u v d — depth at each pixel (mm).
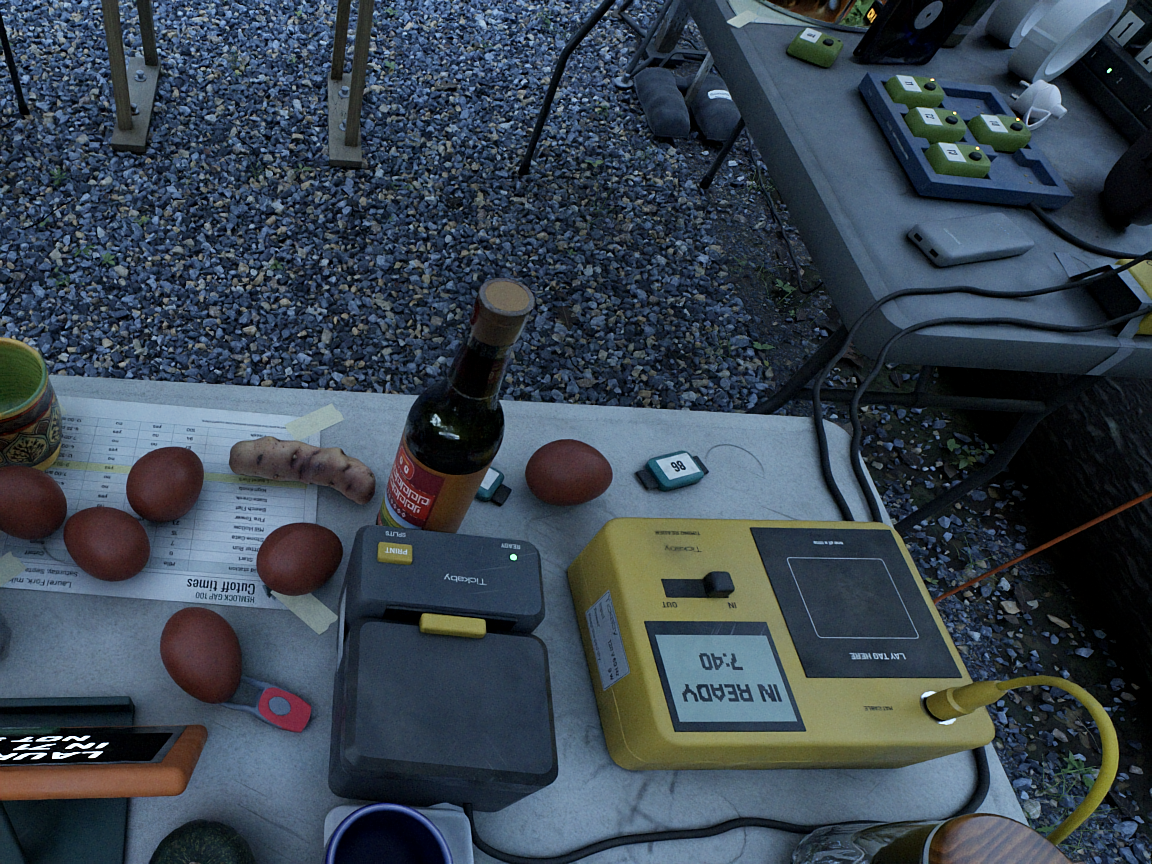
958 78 1015
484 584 449
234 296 1793
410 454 463
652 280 1927
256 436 627
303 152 2103
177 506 543
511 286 371
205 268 1836
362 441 634
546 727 410
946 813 508
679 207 2091
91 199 1933
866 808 506
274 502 595
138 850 462
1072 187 901
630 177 2138
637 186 2114
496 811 480
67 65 2238
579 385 1724
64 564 555
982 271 808
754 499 631
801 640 479
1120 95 970
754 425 673
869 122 944
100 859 452
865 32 1063
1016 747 1354
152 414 631
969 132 905
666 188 2132
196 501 591
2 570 549
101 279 1788
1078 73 1020
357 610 451
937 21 982
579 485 568
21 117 2087
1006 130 891
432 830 381
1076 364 786
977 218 826
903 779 518
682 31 2407
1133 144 869
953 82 964
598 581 523
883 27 979
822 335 1871
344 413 648
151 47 2170
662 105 2202
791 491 638
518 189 2071
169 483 531
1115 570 1403
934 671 474
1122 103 968
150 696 511
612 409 671
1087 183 908
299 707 502
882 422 1735
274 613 548
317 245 1910
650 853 482
